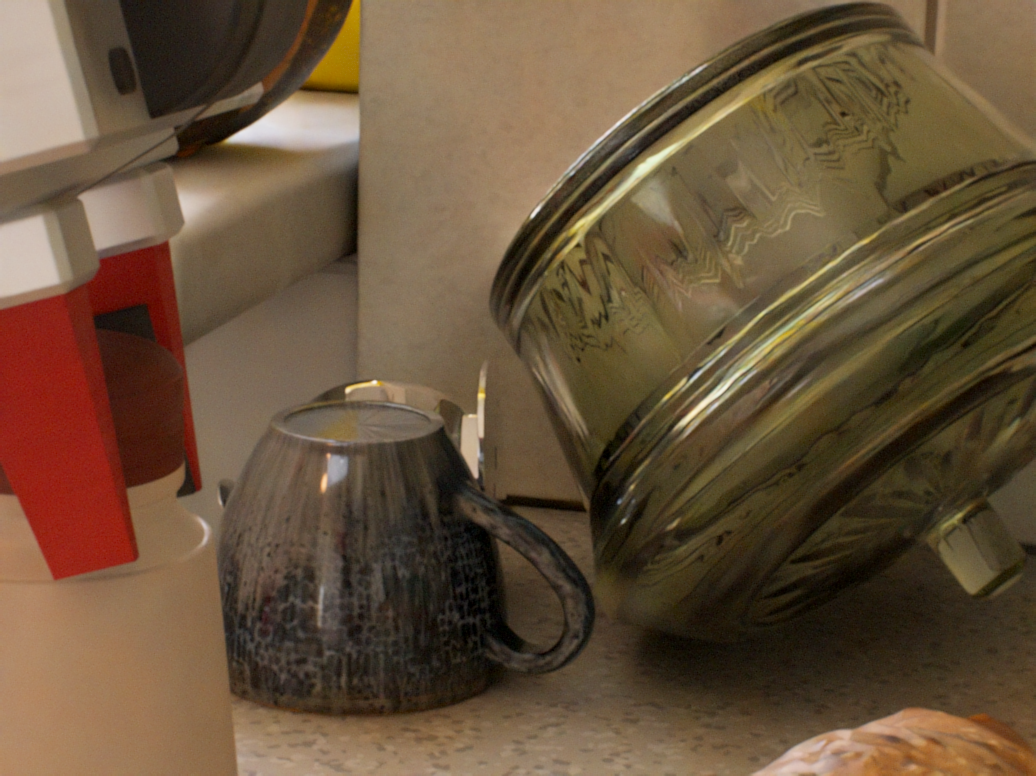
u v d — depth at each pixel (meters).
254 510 0.575
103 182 0.427
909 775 0.418
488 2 0.693
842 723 0.572
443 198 0.707
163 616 0.395
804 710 0.579
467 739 0.559
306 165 0.691
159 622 0.395
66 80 0.330
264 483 0.575
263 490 0.575
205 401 0.745
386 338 0.719
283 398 0.739
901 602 0.651
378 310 0.718
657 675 0.598
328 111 0.777
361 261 0.716
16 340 0.368
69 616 0.388
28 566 0.389
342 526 0.566
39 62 0.330
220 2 0.363
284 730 0.561
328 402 0.602
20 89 0.331
